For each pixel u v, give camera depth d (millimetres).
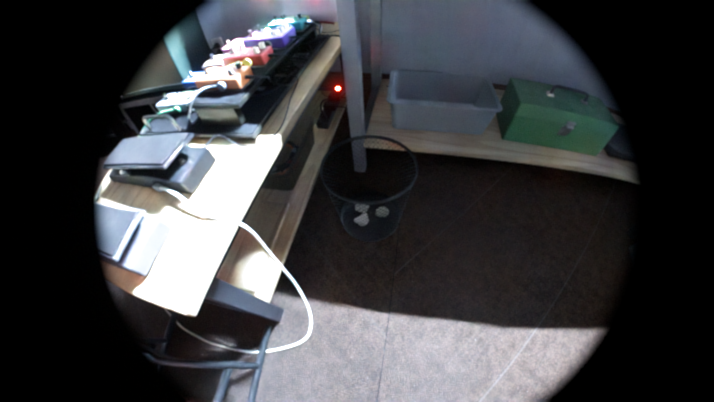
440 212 890
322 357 626
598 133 720
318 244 828
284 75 567
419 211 896
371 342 647
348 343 646
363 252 806
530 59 957
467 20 881
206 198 396
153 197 402
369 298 718
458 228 849
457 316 678
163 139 380
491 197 924
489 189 947
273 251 678
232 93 455
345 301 715
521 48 926
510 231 834
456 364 604
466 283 734
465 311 685
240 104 438
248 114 503
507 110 825
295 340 652
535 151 821
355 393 572
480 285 728
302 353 632
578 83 980
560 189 939
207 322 679
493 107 805
